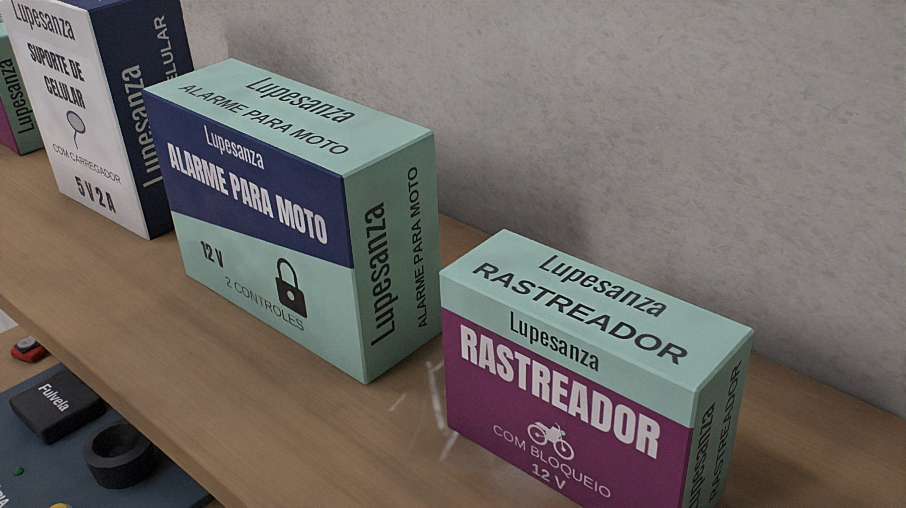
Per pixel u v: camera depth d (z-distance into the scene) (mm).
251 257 470
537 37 474
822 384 436
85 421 961
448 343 389
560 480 378
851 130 377
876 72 360
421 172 420
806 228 412
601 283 359
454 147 558
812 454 398
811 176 399
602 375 332
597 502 368
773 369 447
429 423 423
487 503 381
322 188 395
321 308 443
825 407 423
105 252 564
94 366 469
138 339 487
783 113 395
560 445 368
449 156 565
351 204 391
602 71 454
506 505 380
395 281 434
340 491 390
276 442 416
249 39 668
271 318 485
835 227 401
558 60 470
